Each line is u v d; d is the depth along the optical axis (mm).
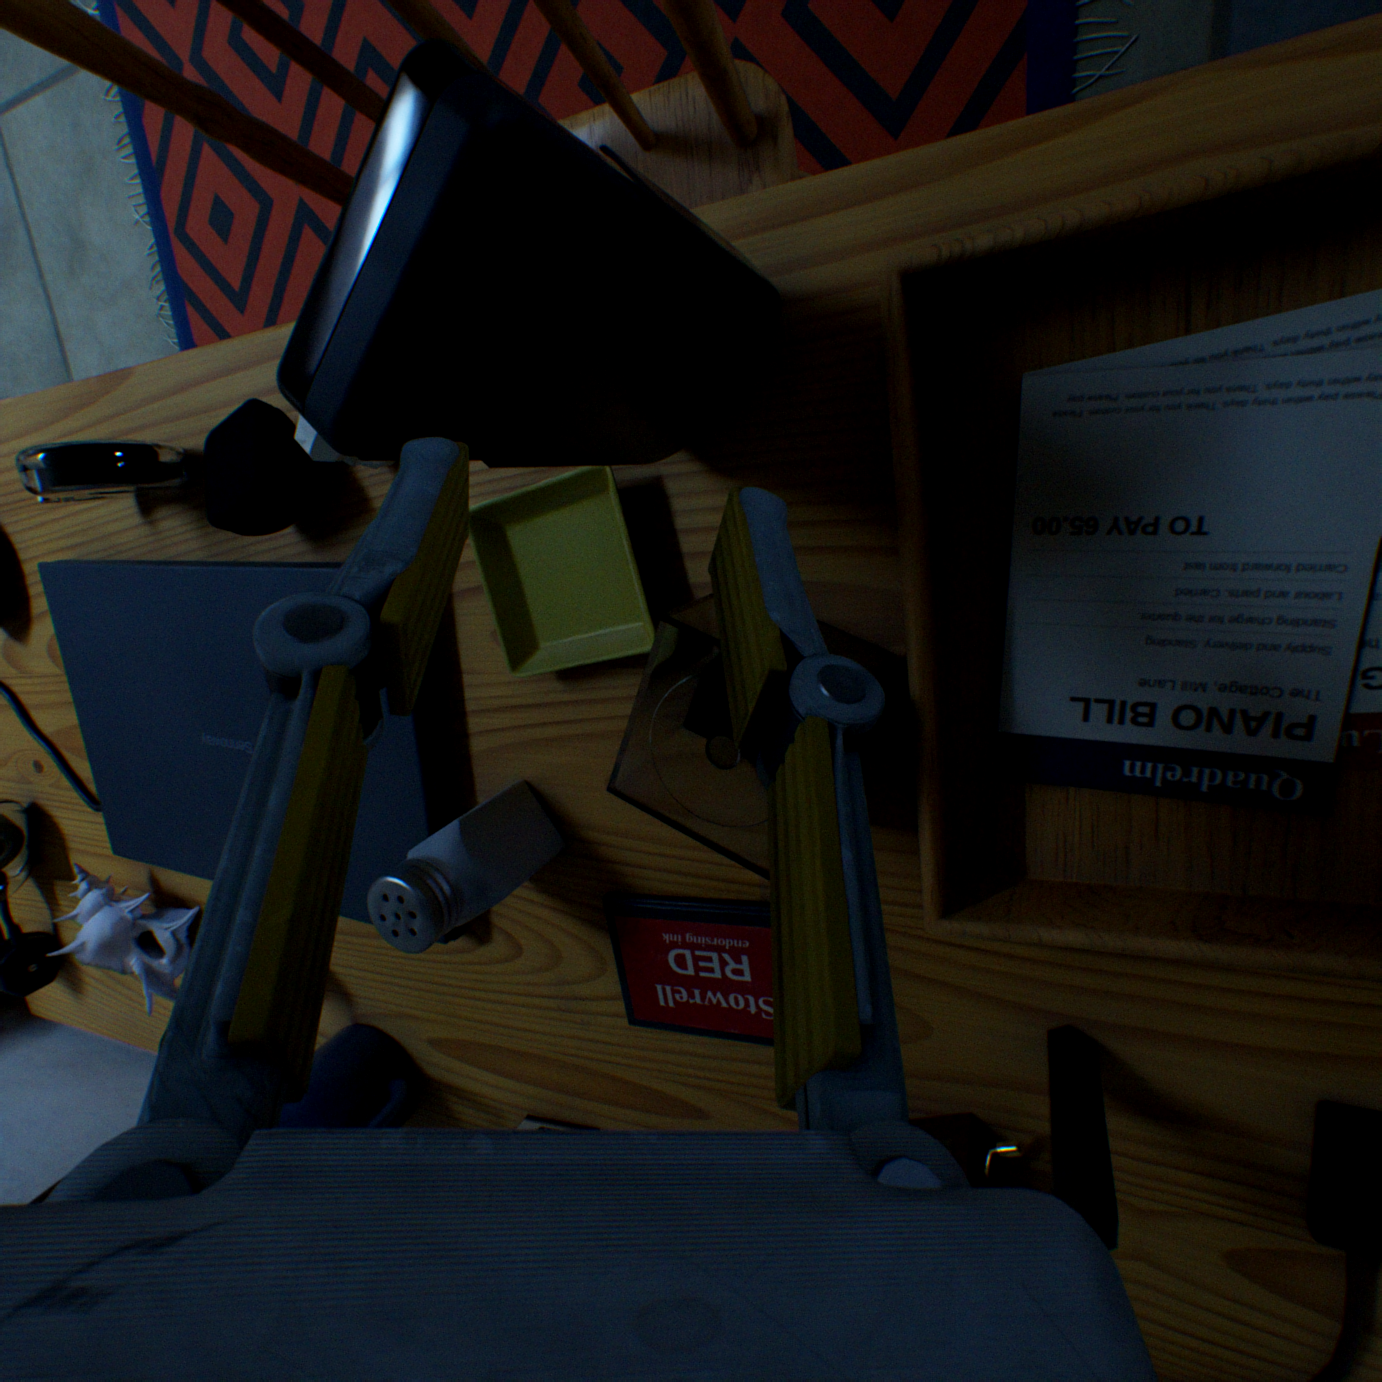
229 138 523
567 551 362
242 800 101
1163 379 249
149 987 583
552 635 378
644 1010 405
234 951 82
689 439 322
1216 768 272
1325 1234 296
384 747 420
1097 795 294
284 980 83
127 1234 53
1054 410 264
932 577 294
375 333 153
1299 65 225
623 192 174
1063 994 325
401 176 142
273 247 1302
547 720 399
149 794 528
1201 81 234
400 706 135
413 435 181
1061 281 256
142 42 1301
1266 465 244
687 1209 61
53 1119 636
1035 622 284
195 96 497
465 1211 58
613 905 395
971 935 288
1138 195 212
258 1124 78
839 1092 91
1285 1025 293
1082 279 253
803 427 309
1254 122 232
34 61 1420
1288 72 226
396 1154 62
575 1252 56
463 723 424
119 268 1471
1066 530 272
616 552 352
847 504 310
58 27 432
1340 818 263
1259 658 258
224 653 456
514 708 406
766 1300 56
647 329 225
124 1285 50
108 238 1462
